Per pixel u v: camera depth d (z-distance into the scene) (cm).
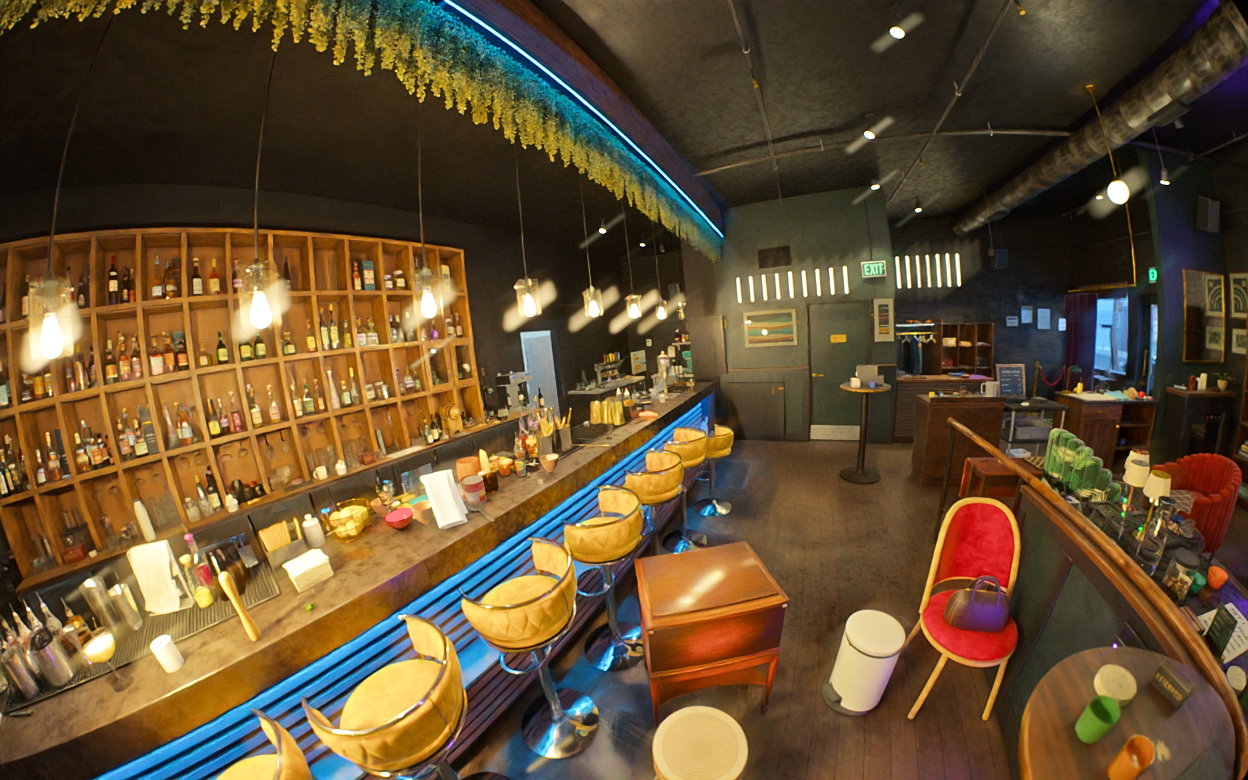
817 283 413.5
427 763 54.9
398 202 312.2
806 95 196.5
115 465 105.9
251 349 205.4
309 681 73.5
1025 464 146.9
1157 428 120.6
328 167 213.4
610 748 111.8
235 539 186.9
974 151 219.8
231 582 54.0
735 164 302.6
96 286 91.5
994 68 110.4
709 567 127.1
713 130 255.8
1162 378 113.5
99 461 96.6
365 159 221.0
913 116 194.9
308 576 81.5
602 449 204.9
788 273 433.8
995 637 77.6
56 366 70.1
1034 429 212.9
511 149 261.0
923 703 94.6
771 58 161.9
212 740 41.1
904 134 214.3
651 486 186.4
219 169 154.0
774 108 218.0
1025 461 149.9
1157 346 117.6
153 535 117.2
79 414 93.2
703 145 282.1
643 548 250.1
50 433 71.5
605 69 176.2
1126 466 59.2
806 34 136.0
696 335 518.3
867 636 106.1
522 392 497.1
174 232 133.2
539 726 121.7
